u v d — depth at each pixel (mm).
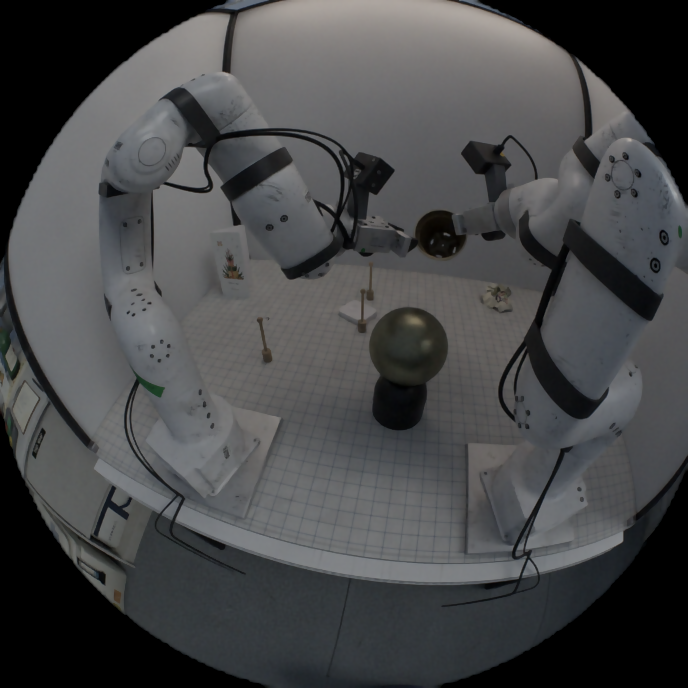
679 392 270
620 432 216
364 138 730
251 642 601
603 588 484
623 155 84
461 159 716
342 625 716
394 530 373
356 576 350
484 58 489
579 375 157
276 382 595
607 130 141
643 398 400
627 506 315
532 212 306
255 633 644
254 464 440
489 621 656
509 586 773
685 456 174
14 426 324
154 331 270
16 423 363
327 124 717
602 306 131
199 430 369
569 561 281
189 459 359
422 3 372
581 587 614
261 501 403
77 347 408
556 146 604
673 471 209
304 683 420
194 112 193
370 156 371
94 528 620
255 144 260
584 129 525
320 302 819
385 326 417
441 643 612
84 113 210
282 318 762
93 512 616
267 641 621
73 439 606
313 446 485
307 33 515
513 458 365
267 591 812
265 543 353
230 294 848
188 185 668
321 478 440
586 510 346
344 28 497
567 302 162
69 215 324
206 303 820
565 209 229
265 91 660
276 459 463
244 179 257
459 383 595
